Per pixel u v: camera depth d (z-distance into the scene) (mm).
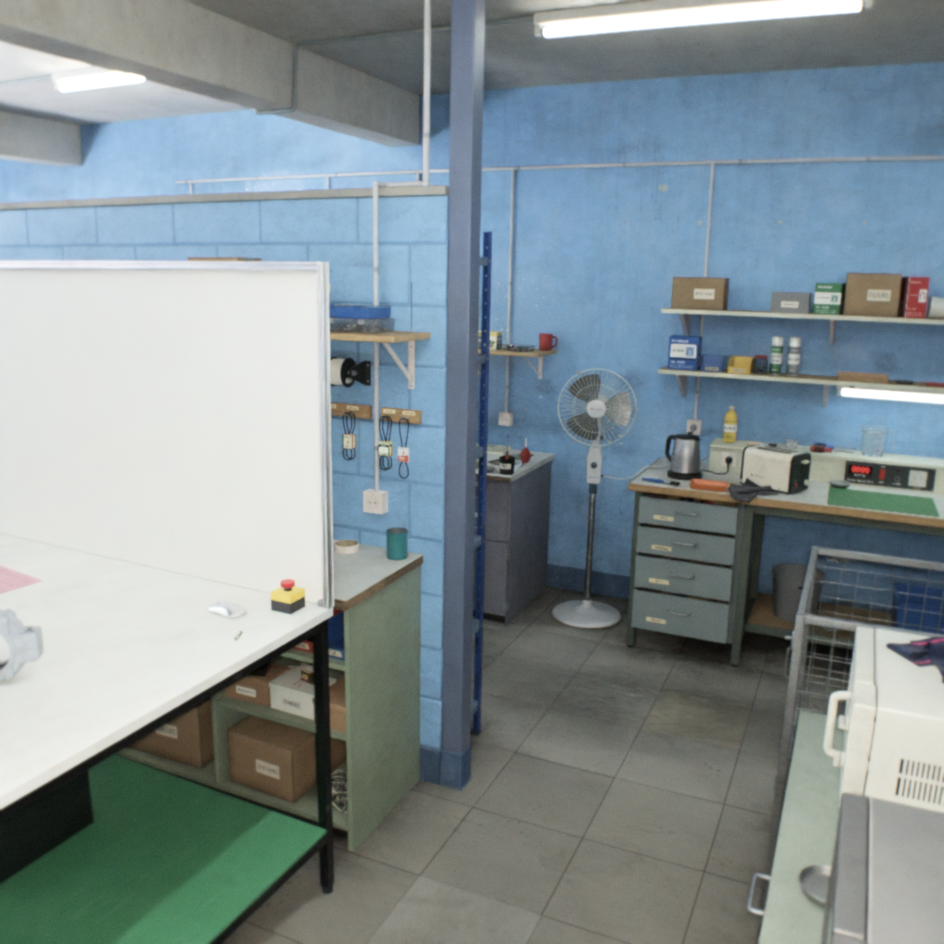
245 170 5569
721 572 4080
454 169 2687
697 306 4325
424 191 2719
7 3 2588
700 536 4089
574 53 3967
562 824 2936
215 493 2514
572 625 4613
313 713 2786
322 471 2305
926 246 4054
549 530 5162
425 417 2888
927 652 1890
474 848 2804
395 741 2969
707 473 4415
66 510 2820
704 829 2916
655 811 3016
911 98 3959
